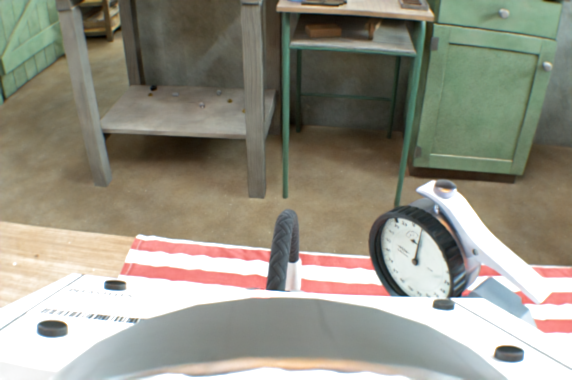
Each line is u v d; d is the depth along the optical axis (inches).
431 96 69.42
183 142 89.26
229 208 73.49
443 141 73.80
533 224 69.91
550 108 85.02
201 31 85.56
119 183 78.78
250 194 75.17
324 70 87.34
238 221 71.04
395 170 81.76
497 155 73.87
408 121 65.23
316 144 88.50
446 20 62.49
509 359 3.17
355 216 71.92
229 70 89.53
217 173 81.02
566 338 11.38
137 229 69.45
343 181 79.14
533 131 70.14
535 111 68.17
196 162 83.76
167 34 86.53
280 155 85.48
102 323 3.59
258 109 66.53
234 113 77.93
